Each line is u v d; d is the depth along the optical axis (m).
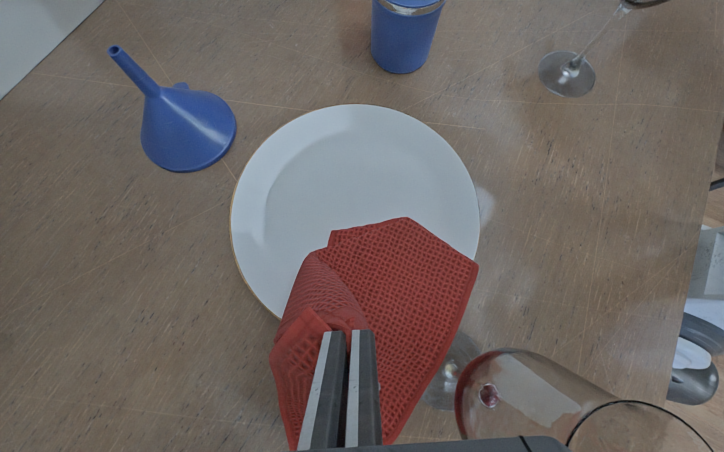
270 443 0.288
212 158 0.363
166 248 0.339
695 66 0.426
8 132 0.376
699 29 0.446
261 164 0.350
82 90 0.396
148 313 0.319
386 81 0.409
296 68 0.412
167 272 0.332
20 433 0.287
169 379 0.302
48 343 0.309
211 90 0.400
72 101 0.391
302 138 0.366
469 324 0.322
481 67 0.419
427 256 0.317
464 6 0.450
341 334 0.120
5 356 0.305
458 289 0.305
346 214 0.347
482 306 0.328
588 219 0.358
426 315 0.298
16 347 0.308
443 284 0.309
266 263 0.324
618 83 0.415
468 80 0.412
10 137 0.374
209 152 0.358
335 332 0.122
